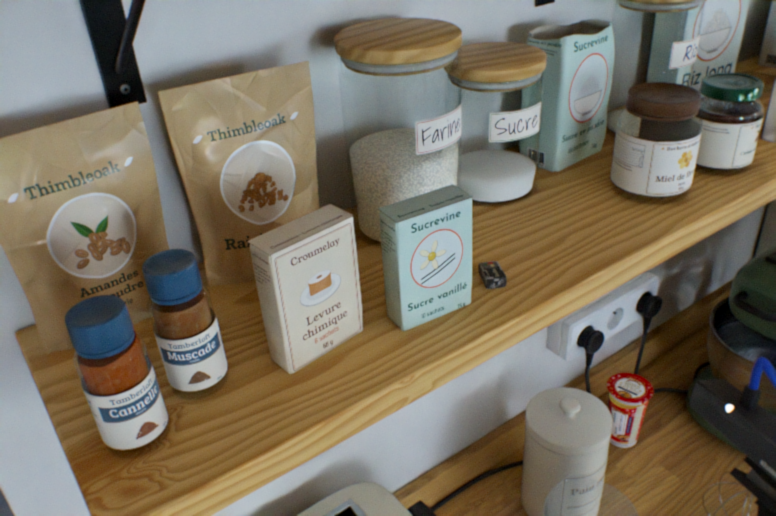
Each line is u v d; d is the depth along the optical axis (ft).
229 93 1.802
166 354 1.550
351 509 2.729
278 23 1.997
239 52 1.962
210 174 1.842
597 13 2.787
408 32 1.944
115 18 1.719
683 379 4.125
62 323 1.776
